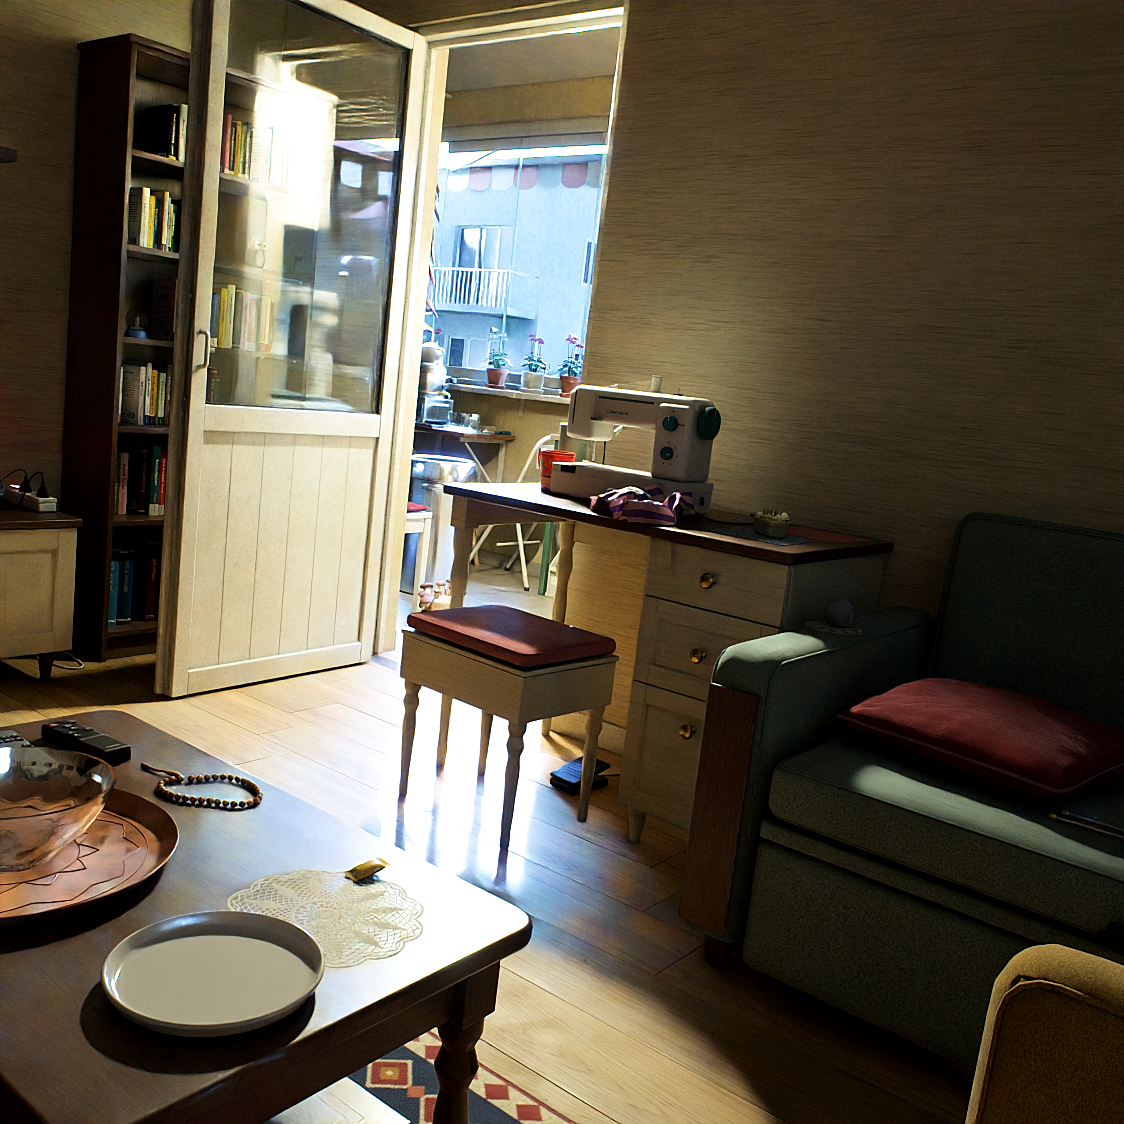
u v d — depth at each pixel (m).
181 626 3.207
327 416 3.511
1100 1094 0.871
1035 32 2.415
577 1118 1.592
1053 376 2.429
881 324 2.665
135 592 3.742
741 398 2.911
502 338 5.948
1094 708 2.222
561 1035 1.790
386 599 3.928
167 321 3.670
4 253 3.370
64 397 3.599
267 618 3.482
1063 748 1.793
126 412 3.651
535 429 5.927
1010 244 2.471
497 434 5.930
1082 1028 0.883
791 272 2.804
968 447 2.551
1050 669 2.278
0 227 3.347
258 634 3.464
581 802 2.668
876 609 2.679
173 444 3.128
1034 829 1.684
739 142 2.876
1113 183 2.335
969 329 2.536
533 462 5.947
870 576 2.609
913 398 2.625
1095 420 2.381
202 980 1.016
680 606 2.423
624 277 3.122
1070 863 1.603
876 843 1.777
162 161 3.387
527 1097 1.613
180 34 3.682
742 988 1.999
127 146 3.286
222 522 3.276
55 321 3.530
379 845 1.361
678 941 2.144
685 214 2.988
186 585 3.195
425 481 5.035
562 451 2.977
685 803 2.451
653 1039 1.809
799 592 2.316
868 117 2.658
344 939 1.131
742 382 2.907
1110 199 2.340
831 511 2.770
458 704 3.515
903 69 2.600
